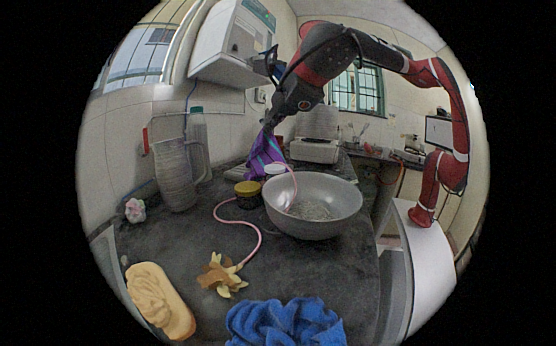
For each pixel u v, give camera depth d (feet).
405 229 1.238
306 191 0.996
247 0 0.493
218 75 1.204
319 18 2.952
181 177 0.757
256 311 0.244
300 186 0.998
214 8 0.492
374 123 4.128
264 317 0.240
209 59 0.821
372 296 0.265
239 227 0.732
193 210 0.827
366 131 4.370
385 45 0.457
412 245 0.916
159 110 0.852
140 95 0.541
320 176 0.961
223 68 1.040
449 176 0.590
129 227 0.403
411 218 1.388
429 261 0.508
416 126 3.232
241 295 0.335
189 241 0.549
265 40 1.241
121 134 0.457
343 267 0.461
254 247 0.598
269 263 0.510
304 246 0.613
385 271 1.454
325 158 1.917
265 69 0.652
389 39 2.044
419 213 1.275
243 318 0.207
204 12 0.502
